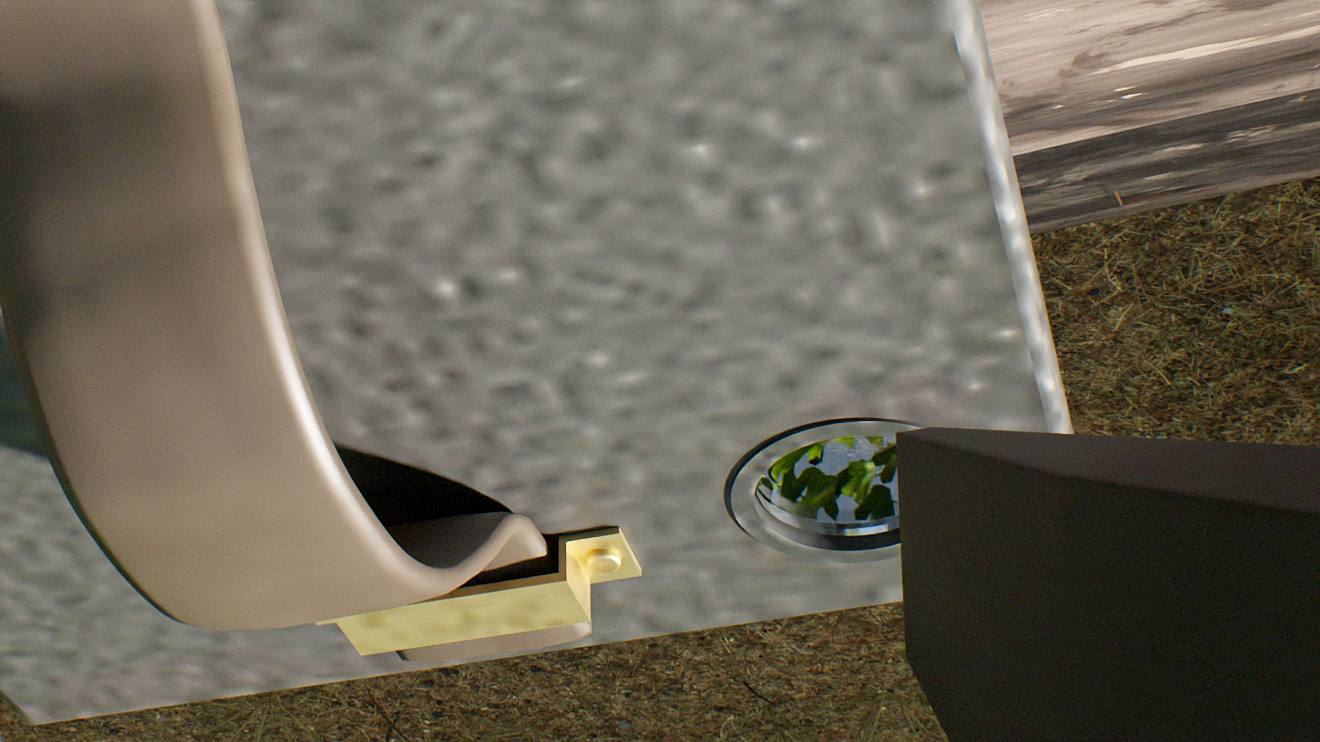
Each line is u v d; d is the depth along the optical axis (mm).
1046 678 62
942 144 113
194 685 164
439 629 148
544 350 129
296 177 118
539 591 143
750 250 120
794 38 107
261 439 105
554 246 121
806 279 122
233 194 103
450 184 117
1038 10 253
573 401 132
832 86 110
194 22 103
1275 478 53
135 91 104
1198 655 53
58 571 152
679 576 148
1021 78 262
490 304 125
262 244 103
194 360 104
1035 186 725
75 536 149
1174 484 54
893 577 146
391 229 121
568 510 142
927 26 106
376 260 123
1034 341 125
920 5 105
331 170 117
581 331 127
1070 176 720
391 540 112
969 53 107
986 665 68
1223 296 1428
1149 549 55
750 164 115
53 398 107
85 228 105
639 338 127
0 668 164
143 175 104
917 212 117
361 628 148
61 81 105
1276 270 1404
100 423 107
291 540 110
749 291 123
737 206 117
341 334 129
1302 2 250
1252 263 1400
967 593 69
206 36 103
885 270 121
